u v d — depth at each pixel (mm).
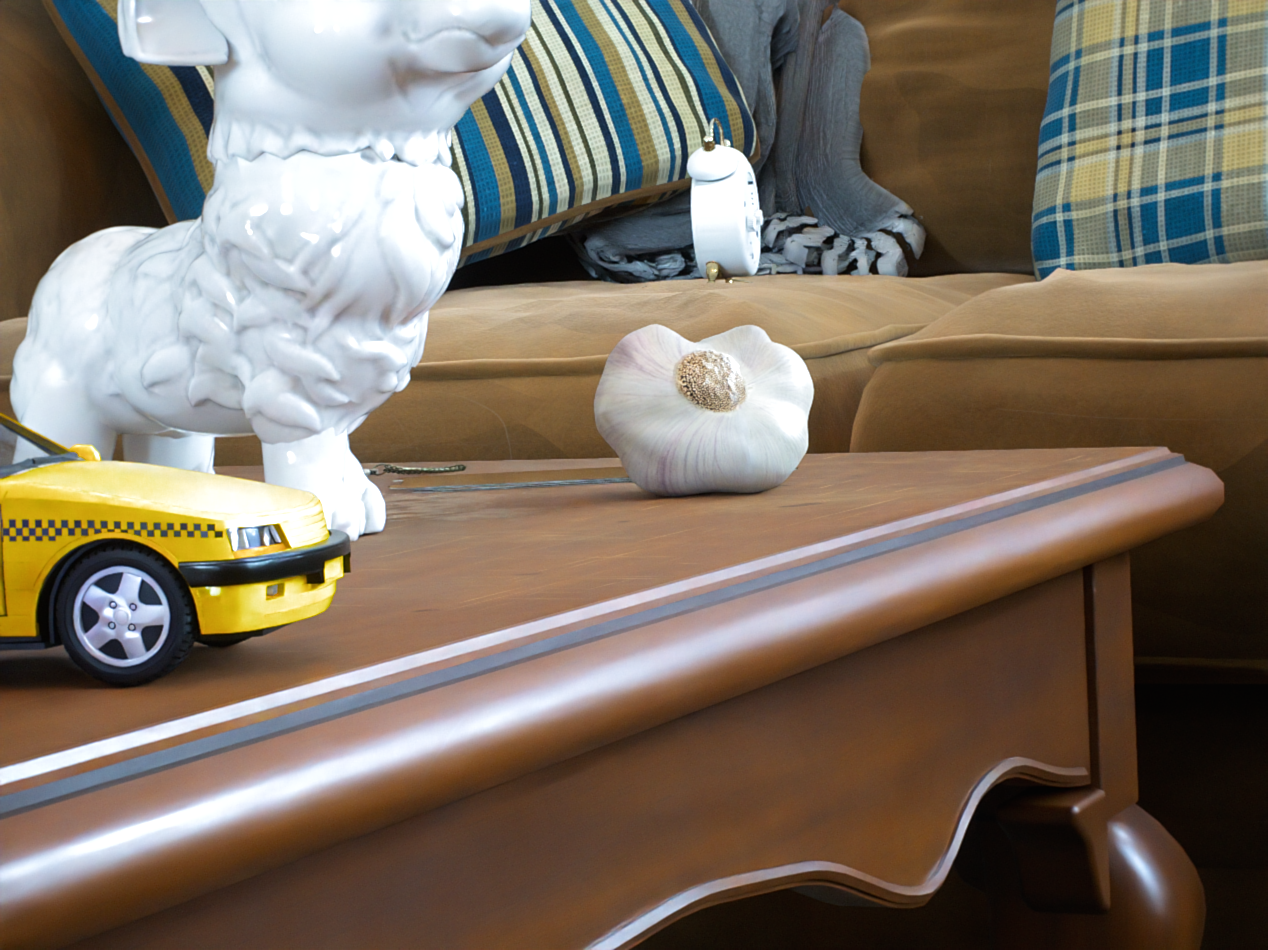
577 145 1930
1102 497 1073
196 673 639
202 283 932
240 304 926
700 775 827
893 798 961
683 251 2108
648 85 1950
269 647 678
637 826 791
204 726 577
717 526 933
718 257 1658
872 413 1399
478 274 2135
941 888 1508
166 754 557
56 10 1953
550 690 673
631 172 1951
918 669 983
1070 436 1347
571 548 883
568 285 2025
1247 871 1459
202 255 935
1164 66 1843
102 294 979
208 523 617
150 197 2014
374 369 926
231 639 680
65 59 1990
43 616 626
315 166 904
